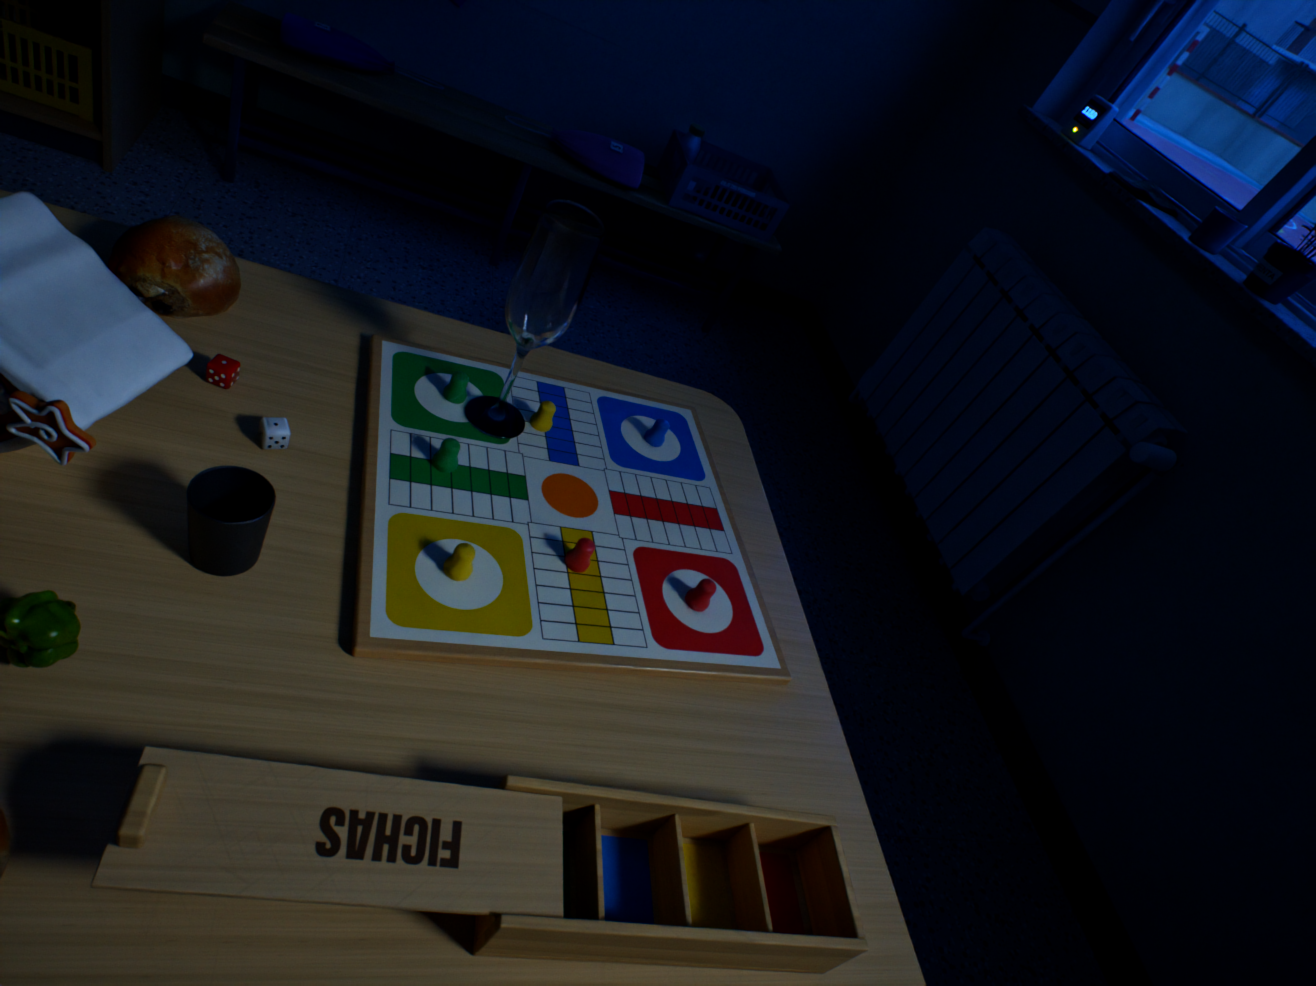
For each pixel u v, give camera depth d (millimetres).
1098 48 2079
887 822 1556
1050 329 1805
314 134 2255
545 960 463
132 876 370
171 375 648
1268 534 1427
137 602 509
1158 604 1580
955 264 2130
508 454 732
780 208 2359
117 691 467
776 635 714
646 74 2351
